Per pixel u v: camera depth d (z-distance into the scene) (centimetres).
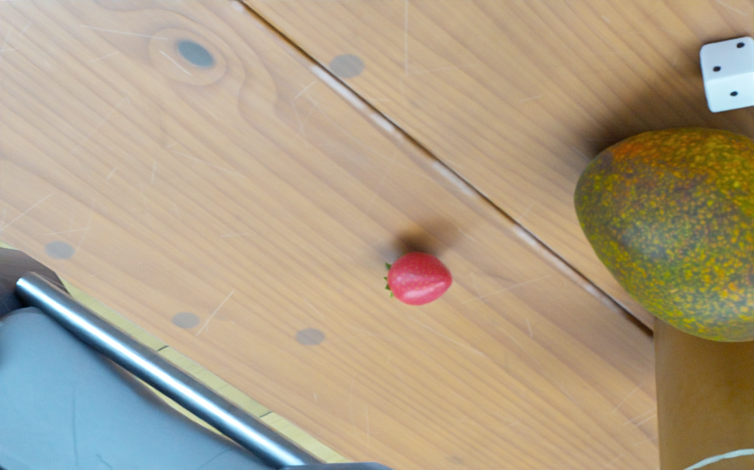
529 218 73.9
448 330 80.5
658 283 65.4
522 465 89.2
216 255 77.4
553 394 84.0
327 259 77.1
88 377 11.9
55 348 12.0
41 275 13.0
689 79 66.7
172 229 76.2
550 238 74.8
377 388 84.7
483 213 73.8
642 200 65.7
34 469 11.6
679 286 64.9
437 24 65.4
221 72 68.3
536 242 75.3
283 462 11.6
